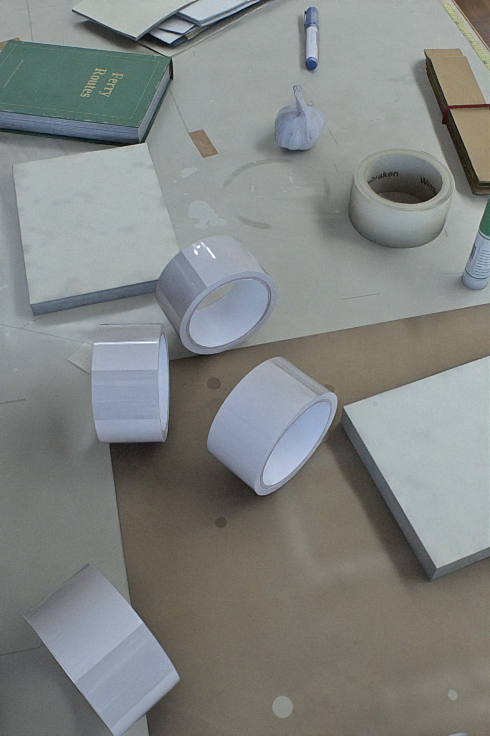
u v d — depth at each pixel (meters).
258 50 0.968
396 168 0.771
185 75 0.932
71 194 0.766
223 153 0.836
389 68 0.942
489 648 0.505
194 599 0.525
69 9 1.032
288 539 0.553
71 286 0.687
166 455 0.596
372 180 0.772
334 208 0.779
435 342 0.668
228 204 0.783
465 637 0.509
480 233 0.661
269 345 0.666
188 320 0.606
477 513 0.541
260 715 0.479
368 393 0.634
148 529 0.557
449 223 0.765
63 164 0.797
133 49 0.969
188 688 0.489
